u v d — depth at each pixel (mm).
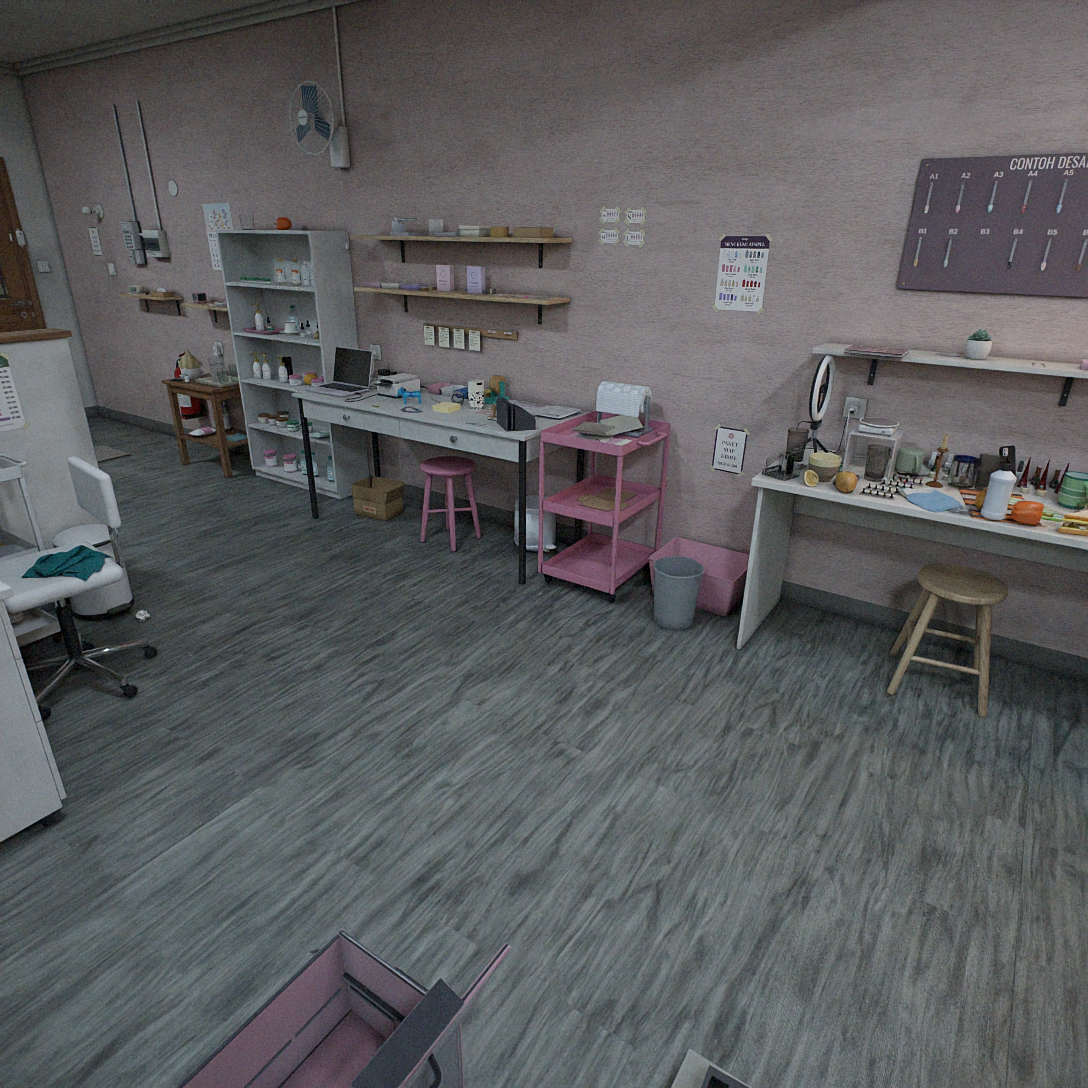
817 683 2818
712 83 2904
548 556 3896
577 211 3405
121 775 2306
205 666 2884
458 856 2021
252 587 3524
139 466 5292
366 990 1518
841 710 2659
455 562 3814
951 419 2817
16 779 1984
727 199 3015
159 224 5218
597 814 2172
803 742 2489
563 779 2309
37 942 1765
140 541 4027
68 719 2565
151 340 5797
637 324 3421
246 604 3364
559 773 2335
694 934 1803
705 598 3314
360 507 4399
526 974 1702
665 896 1906
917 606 2843
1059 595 2806
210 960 1726
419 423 3621
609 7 3030
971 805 2222
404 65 3672
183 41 4500
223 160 4647
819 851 2050
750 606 3012
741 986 1680
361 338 4472
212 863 1990
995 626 2971
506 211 3617
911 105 2568
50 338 3026
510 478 4167
